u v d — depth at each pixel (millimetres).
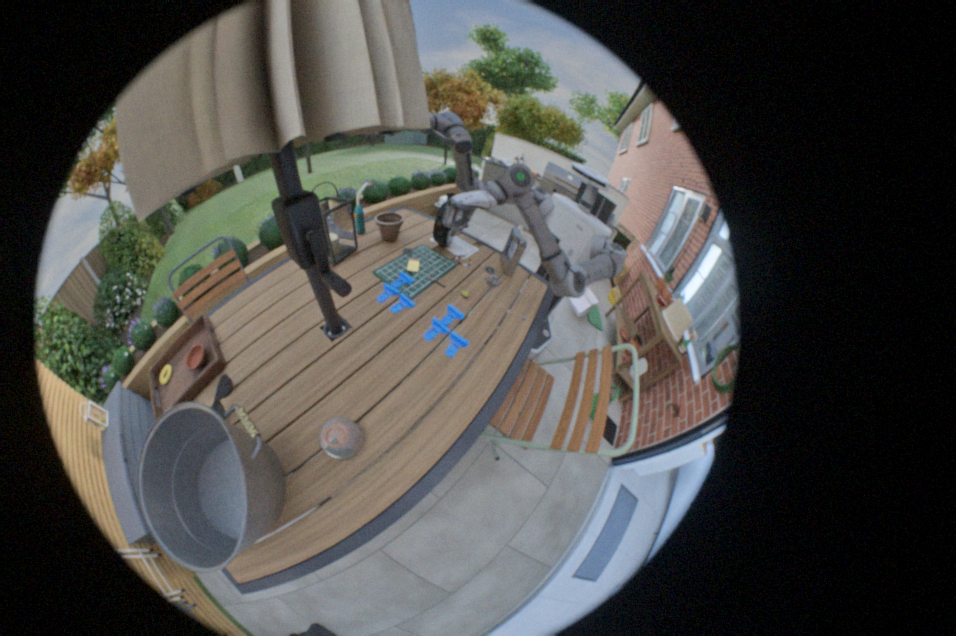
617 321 1133
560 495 634
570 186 1444
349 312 567
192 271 1011
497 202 371
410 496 299
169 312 954
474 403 410
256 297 622
